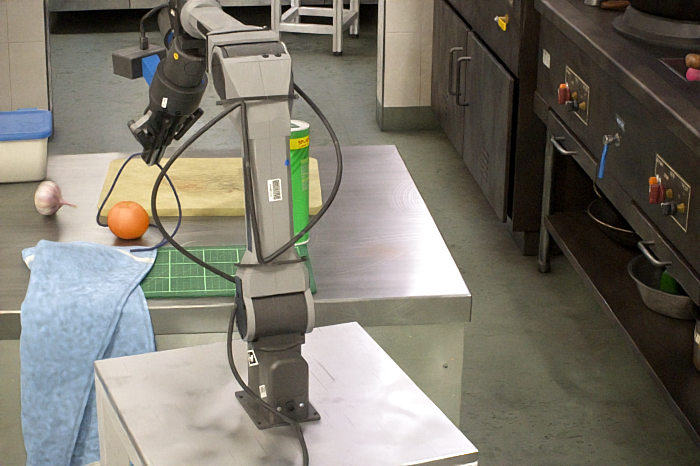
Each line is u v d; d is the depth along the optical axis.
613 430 3.521
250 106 1.644
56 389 1.986
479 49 4.740
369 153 2.613
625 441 3.469
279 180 1.662
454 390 2.096
